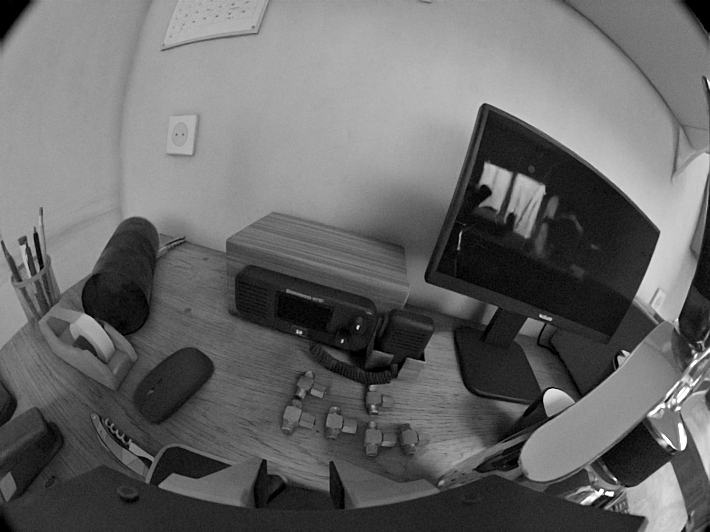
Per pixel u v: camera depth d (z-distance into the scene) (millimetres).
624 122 231
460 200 260
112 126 328
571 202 227
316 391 259
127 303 276
